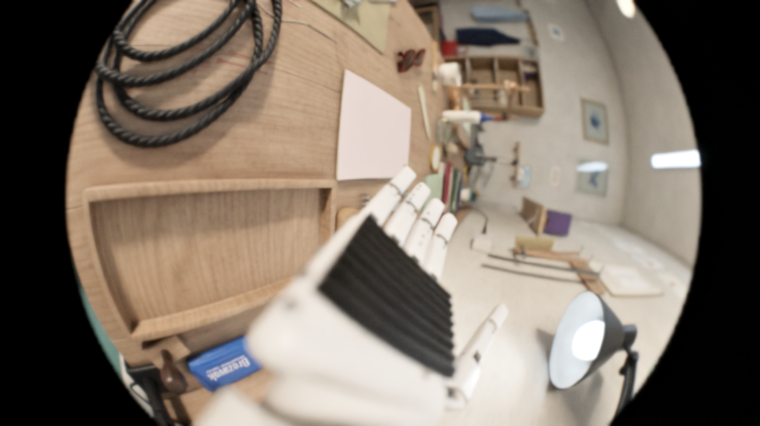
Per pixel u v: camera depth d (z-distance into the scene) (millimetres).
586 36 873
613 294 237
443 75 559
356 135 260
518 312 315
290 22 136
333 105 221
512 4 1349
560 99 1403
